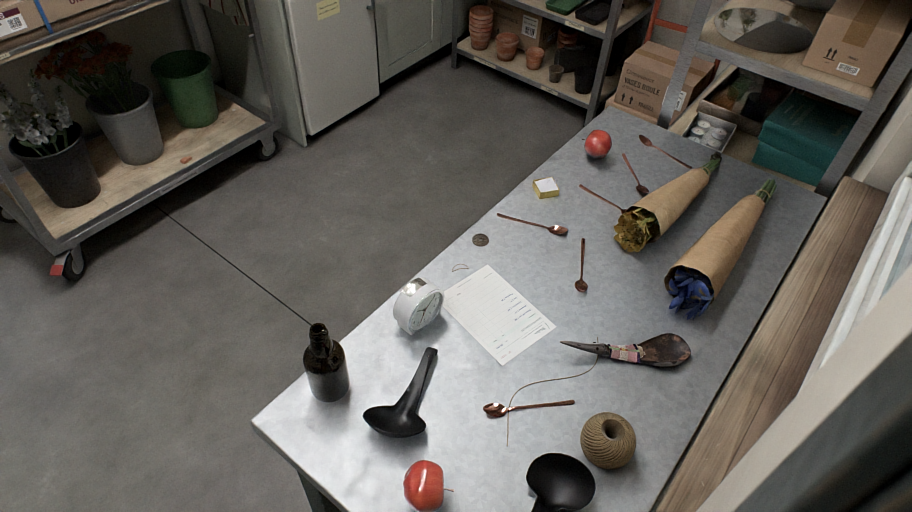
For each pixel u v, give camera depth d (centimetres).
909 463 18.2
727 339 121.6
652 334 121.9
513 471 101.8
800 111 170.1
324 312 228.5
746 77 205.6
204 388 205.2
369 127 308.9
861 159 153.9
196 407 200.4
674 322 124.1
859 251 94.3
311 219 262.2
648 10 299.0
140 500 179.4
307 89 276.6
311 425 106.2
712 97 197.3
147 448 190.3
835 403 32.1
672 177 155.8
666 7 301.0
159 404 200.7
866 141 188.6
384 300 233.3
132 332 219.7
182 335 219.5
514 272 132.0
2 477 182.8
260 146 279.9
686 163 159.9
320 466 101.3
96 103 243.7
